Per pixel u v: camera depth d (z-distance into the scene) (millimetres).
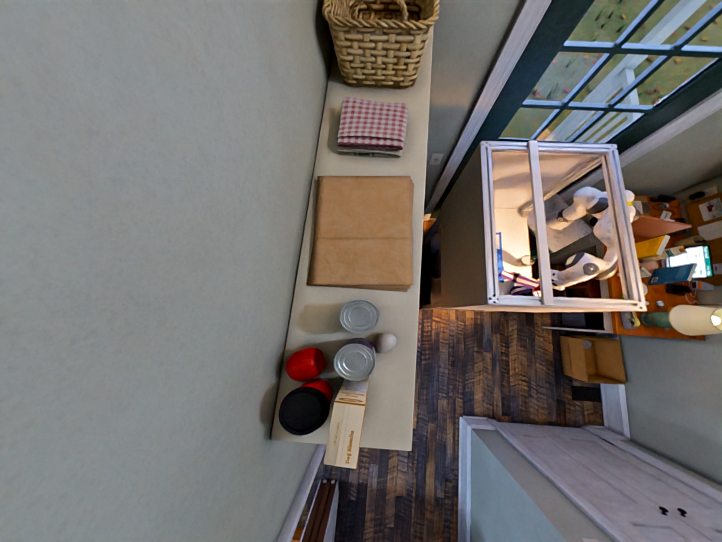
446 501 2016
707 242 1566
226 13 268
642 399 1872
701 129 1210
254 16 319
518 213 1675
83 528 172
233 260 321
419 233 587
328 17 518
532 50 914
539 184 997
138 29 179
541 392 2186
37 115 132
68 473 161
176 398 246
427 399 2182
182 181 230
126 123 177
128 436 199
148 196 198
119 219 178
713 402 1487
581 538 996
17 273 130
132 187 185
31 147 131
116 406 188
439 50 932
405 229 576
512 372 2224
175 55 211
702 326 1260
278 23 384
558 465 1517
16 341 132
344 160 632
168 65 205
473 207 1102
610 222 1084
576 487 1319
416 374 2228
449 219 1471
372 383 517
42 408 145
